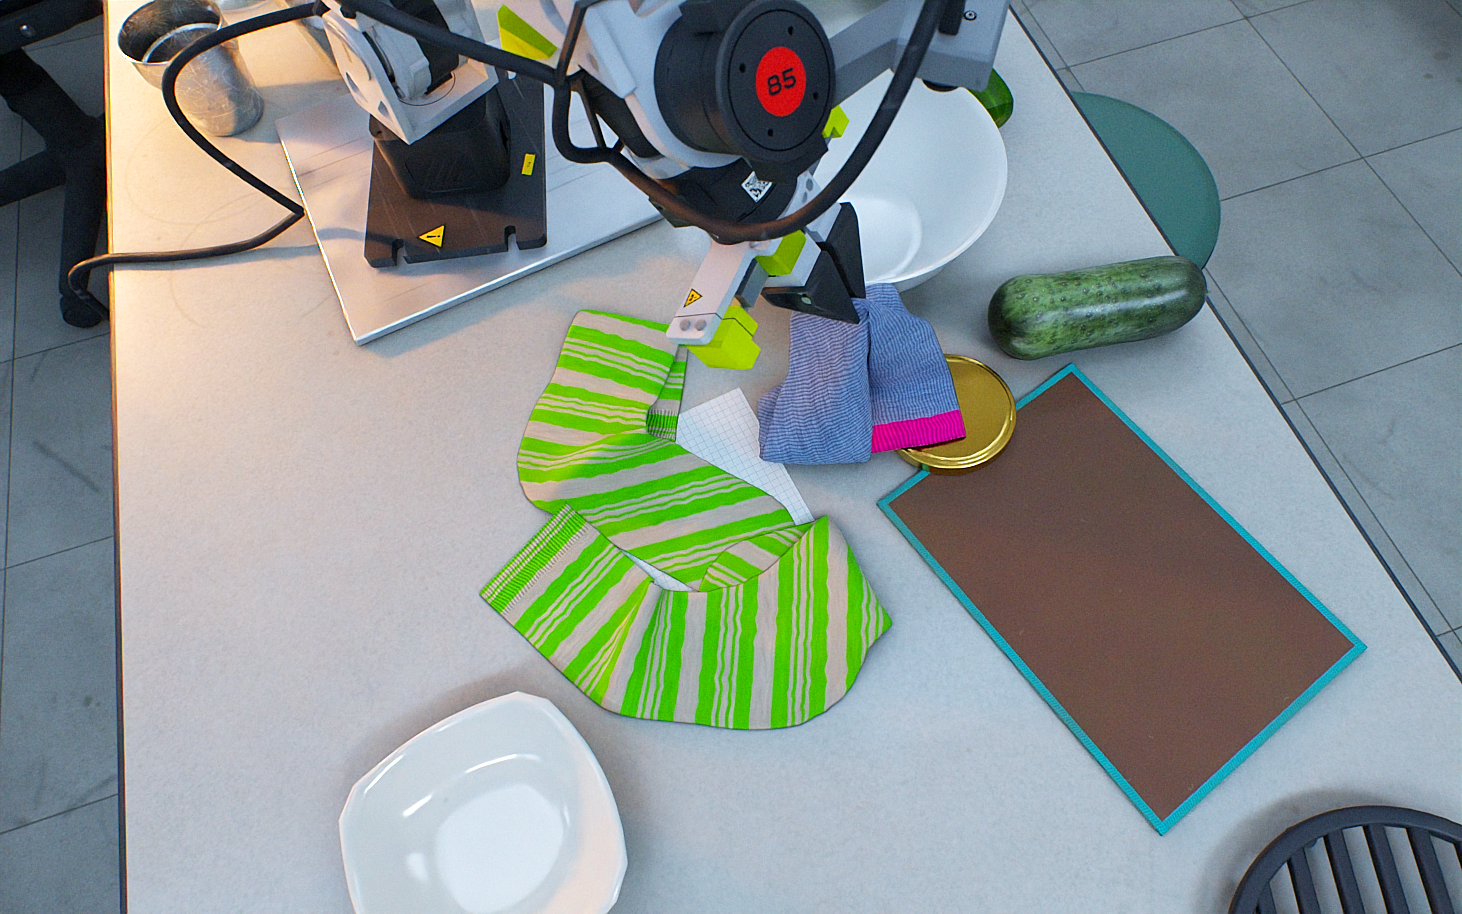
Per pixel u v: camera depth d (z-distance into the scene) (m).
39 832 1.210
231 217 0.675
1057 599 0.528
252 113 0.708
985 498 0.557
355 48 0.534
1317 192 1.626
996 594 0.531
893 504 0.557
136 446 0.592
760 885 0.470
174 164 0.699
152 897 0.475
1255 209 1.613
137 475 0.583
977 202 0.594
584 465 0.557
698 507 0.560
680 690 0.512
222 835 0.487
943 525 0.550
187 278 0.651
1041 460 0.567
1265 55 1.778
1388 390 1.448
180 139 0.711
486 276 0.634
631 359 0.600
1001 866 0.471
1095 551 0.541
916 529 0.550
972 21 0.321
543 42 0.379
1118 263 0.582
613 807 0.460
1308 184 1.635
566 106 0.358
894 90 0.306
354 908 0.443
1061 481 0.561
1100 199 0.660
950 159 0.625
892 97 0.307
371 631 0.534
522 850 0.473
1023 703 0.506
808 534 0.541
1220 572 0.533
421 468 0.580
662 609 0.528
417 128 0.595
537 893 0.463
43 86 1.491
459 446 0.586
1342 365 1.470
